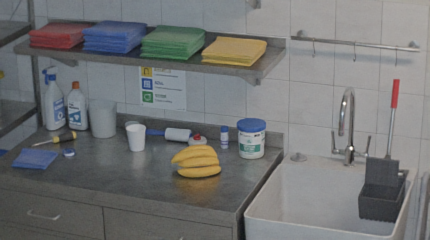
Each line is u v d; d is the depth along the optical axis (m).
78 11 3.829
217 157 3.627
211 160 3.460
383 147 3.578
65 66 3.948
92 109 3.968
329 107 3.597
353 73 3.512
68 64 3.864
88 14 3.818
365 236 3.061
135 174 3.486
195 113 3.811
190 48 3.464
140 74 3.831
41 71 4.001
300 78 3.596
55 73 3.874
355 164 3.578
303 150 3.702
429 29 3.345
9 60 4.040
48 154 3.623
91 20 3.823
